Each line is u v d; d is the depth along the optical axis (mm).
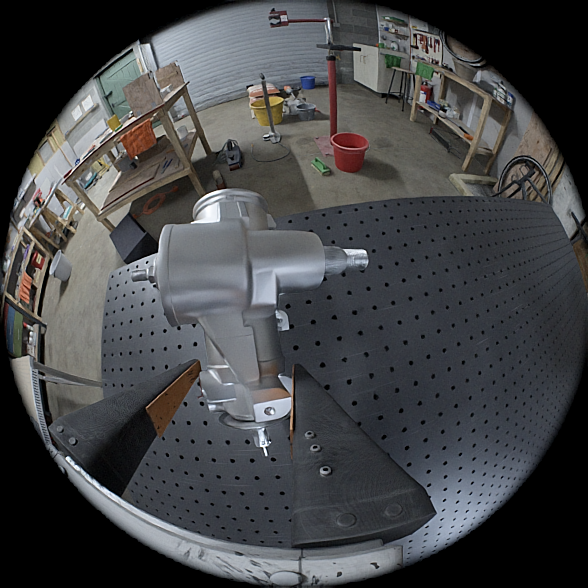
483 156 1342
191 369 126
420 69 1012
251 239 123
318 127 1706
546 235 278
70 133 1304
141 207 1525
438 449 182
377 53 1378
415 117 1706
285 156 1525
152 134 812
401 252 290
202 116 2250
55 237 1678
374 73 1756
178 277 102
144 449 62
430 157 1458
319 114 1844
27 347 772
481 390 207
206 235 111
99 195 1877
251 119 1931
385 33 1203
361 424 212
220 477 198
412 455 186
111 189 1256
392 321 255
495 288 252
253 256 120
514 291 245
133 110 661
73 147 1619
